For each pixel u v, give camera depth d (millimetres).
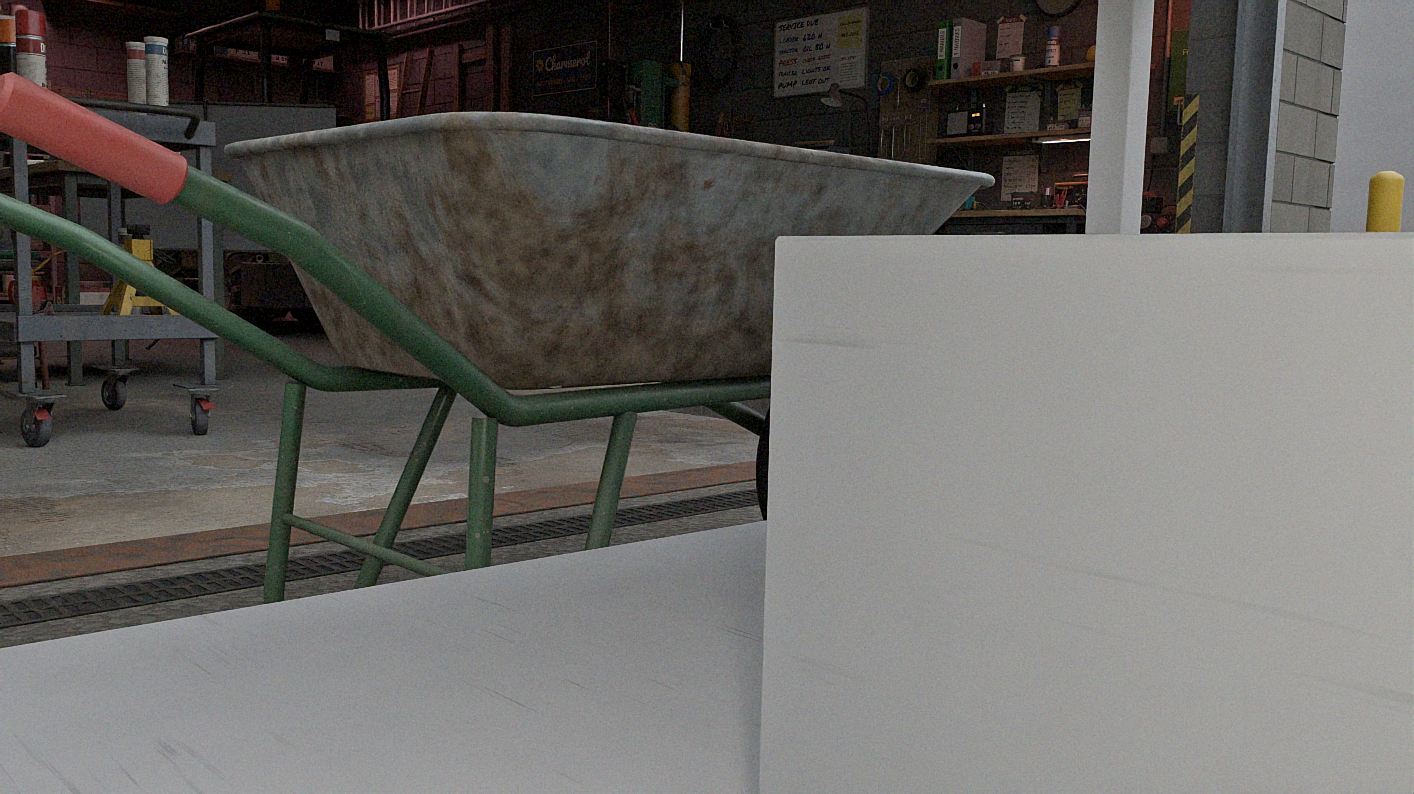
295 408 1475
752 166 1300
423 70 10398
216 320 1422
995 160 6391
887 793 374
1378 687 268
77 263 4376
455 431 3450
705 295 1345
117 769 553
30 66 2909
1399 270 260
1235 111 4626
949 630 353
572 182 1143
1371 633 268
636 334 1303
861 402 373
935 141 6356
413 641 751
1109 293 310
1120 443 310
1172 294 298
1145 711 309
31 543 1989
